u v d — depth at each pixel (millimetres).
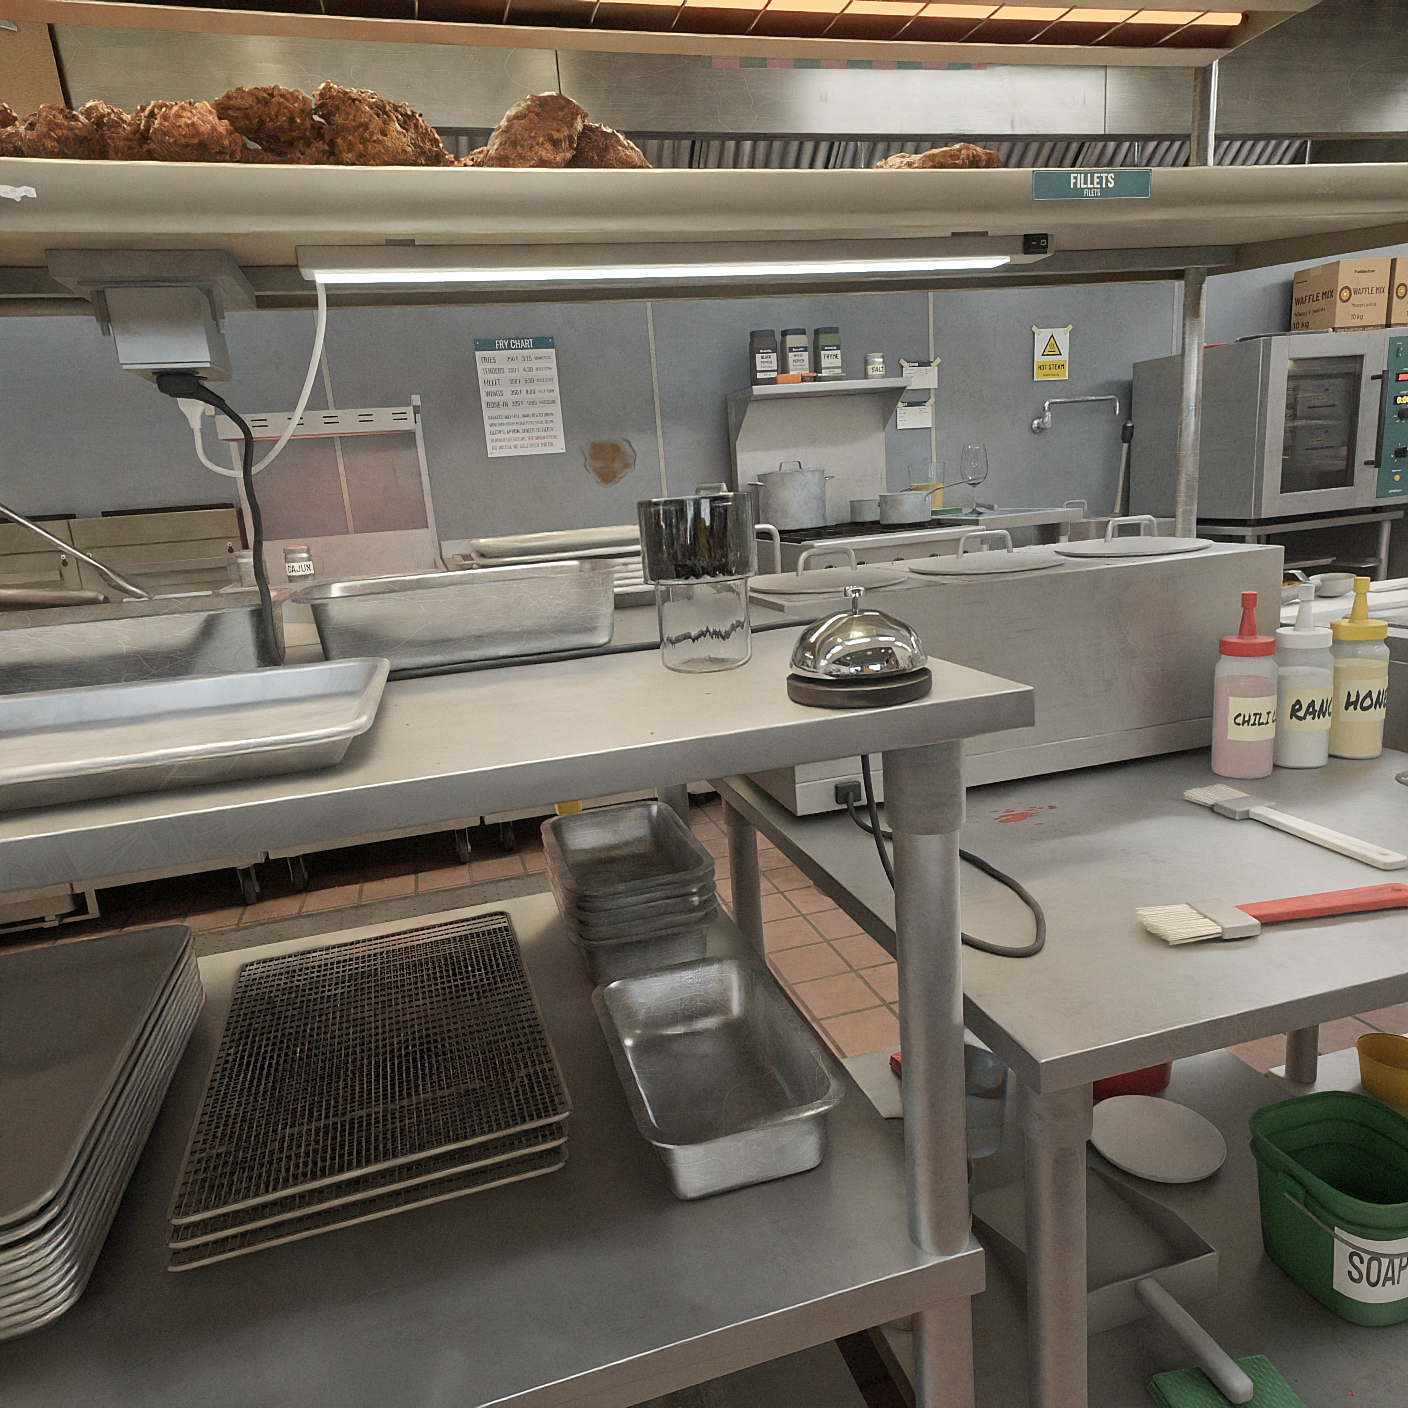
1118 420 4297
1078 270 1197
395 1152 795
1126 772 1161
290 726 604
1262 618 1180
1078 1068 635
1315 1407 932
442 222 622
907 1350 1015
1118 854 931
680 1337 628
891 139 2836
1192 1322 969
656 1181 766
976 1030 700
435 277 732
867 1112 827
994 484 4192
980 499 4188
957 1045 644
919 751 592
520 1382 606
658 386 3725
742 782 1234
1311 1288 1044
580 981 1081
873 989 2189
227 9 828
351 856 3272
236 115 630
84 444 3254
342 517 3508
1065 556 1248
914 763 595
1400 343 3675
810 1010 2124
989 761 1114
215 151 597
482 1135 747
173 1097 930
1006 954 756
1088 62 1076
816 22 960
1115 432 4305
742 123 2673
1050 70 2882
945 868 614
